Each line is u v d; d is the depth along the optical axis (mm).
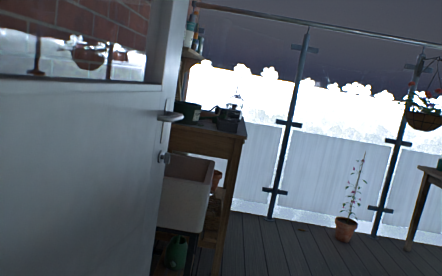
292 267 2303
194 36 2463
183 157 1862
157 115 1027
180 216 1474
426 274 2533
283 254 2461
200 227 1490
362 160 2808
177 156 1862
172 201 1463
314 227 3050
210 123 2121
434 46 2739
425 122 2471
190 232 1508
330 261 2478
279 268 2262
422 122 2484
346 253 2649
